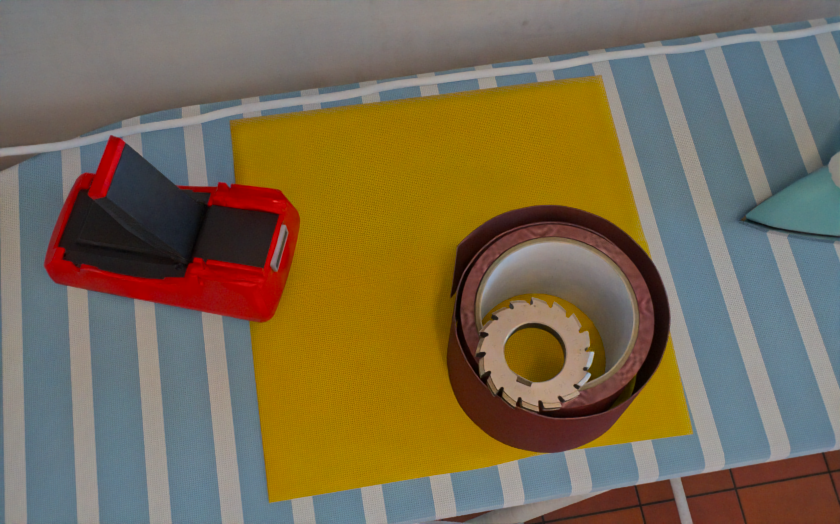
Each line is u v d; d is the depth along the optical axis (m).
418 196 0.852
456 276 0.779
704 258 0.834
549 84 0.896
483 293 0.717
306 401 0.781
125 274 0.773
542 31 0.968
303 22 0.895
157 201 0.737
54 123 0.966
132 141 0.868
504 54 0.992
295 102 0.879
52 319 0.805
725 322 0.812
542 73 0.902
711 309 0.817
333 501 0.752
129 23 0.857
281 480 0.757
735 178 0.863
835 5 1.014
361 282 0.820
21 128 0.965
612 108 0.889
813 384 0.793
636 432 0.775
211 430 0.772
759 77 0.904
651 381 0.791
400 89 0.893
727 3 0.979
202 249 0.763
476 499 0.755
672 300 0.819
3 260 0.824
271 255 0.756
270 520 0.746
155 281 0.766
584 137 0.876
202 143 0.869
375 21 0.911
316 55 0.941
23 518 0.744
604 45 1.007
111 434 0.769
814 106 0.893
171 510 0.748
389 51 0.955
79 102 0.944
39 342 0.797
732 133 0.881
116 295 0.813
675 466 0.768
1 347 0.795
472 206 0.849
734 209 0.852
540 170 0.863
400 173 0.860
